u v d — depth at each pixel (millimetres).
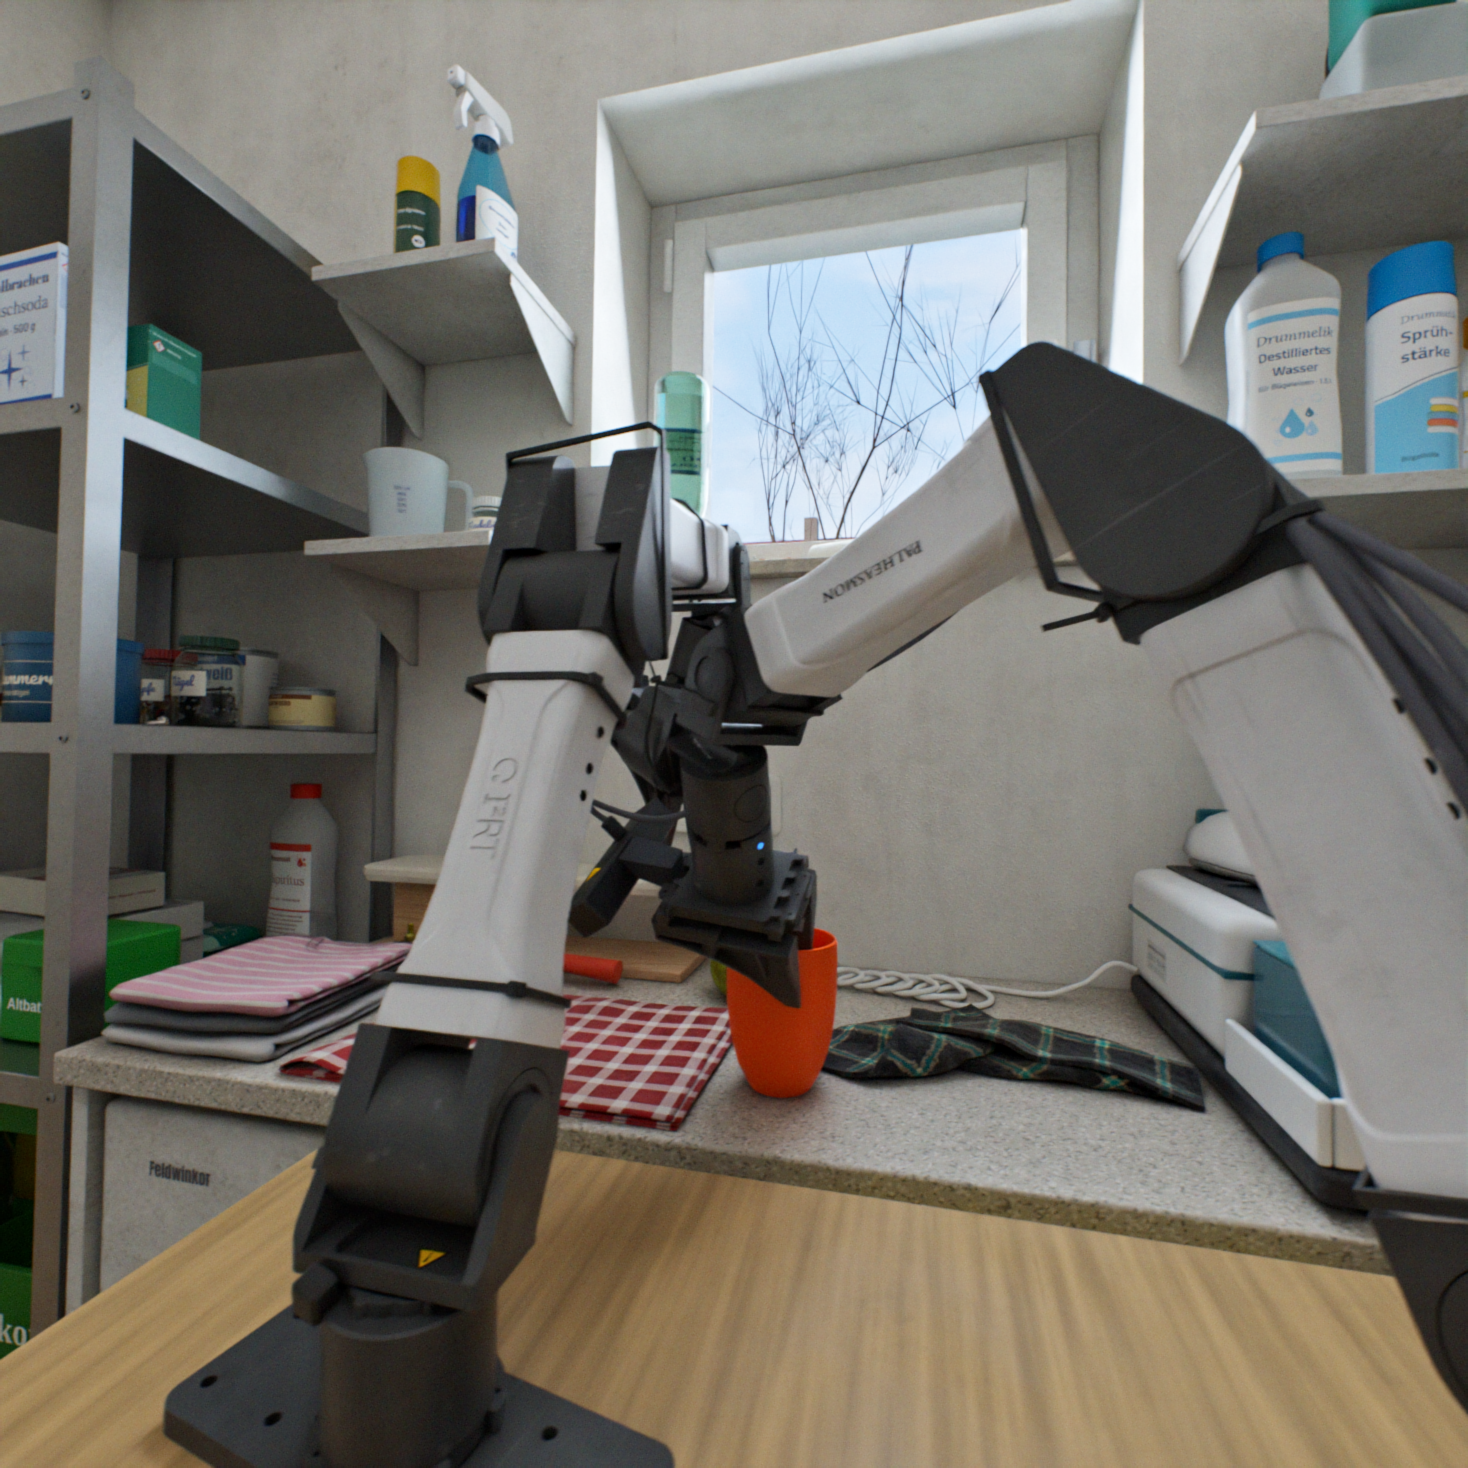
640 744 516
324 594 1139
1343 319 830
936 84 1021
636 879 541
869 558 377
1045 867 888
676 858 540
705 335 1222
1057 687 890
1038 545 288
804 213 1175
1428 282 682
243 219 845
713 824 473
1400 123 659
